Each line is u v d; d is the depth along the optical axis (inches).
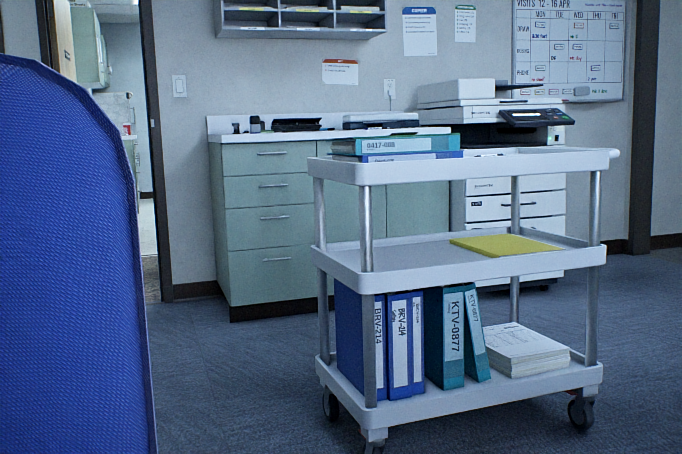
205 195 136.01
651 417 77.19
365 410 62.75
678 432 73.32
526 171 65.07
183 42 130.50
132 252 13.58
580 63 159.75
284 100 138.48
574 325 112.65
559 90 158.94
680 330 108.20
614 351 99.45
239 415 81.38
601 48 161.06
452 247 77.11
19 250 11.89
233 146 113.36
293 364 98.38
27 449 11.99
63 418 12.29
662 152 171.79
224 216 115.94
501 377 72.16
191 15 130.27
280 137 114.75
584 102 162.07
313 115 139.82
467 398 66.27
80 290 12.50
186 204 135.04
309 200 119.02
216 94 133.90
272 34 129.91
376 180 59.54
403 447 71.95
